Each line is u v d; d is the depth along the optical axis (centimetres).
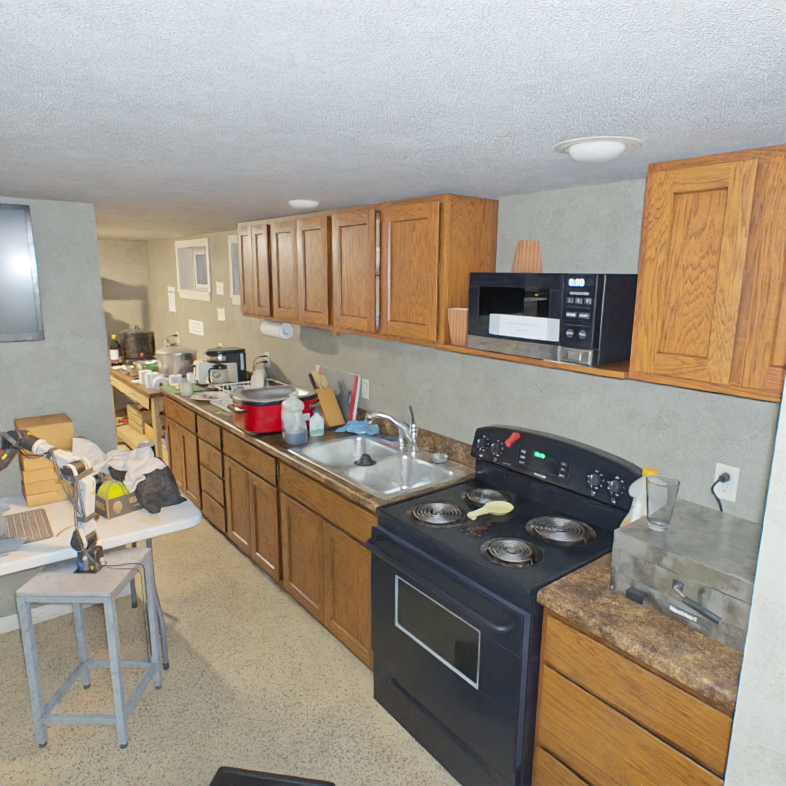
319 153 156.3
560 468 215.5
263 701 244.5
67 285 281.1
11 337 239.4
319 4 69.1
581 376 219.5
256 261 357.1
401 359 306.0
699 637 144.5
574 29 75.3
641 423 202.4
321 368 368.8
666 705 138.6
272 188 223.6
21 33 78.6
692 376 154.3
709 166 144.8
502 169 177.1
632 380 203.2
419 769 211.9
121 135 137.9
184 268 570.8
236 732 227.9
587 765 159.8
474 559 181.9
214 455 369.3
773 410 169.1
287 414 310.2
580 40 78.8
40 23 75.4
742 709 91.7
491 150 149.9
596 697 155.6
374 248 257.0
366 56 85.6
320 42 80.5
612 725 151.7
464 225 230.9
